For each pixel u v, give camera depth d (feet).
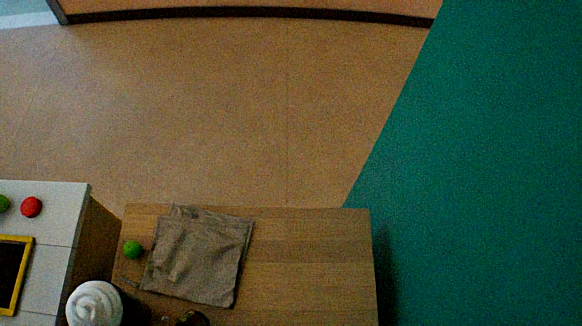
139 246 1.911
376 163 2.551
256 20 6.606
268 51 6.167
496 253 1.042
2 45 6.289
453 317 1.289
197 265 1.930
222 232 2.032
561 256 0.748
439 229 1.488
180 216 2.075
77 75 5.825
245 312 1.826
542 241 0.825
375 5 6.343
